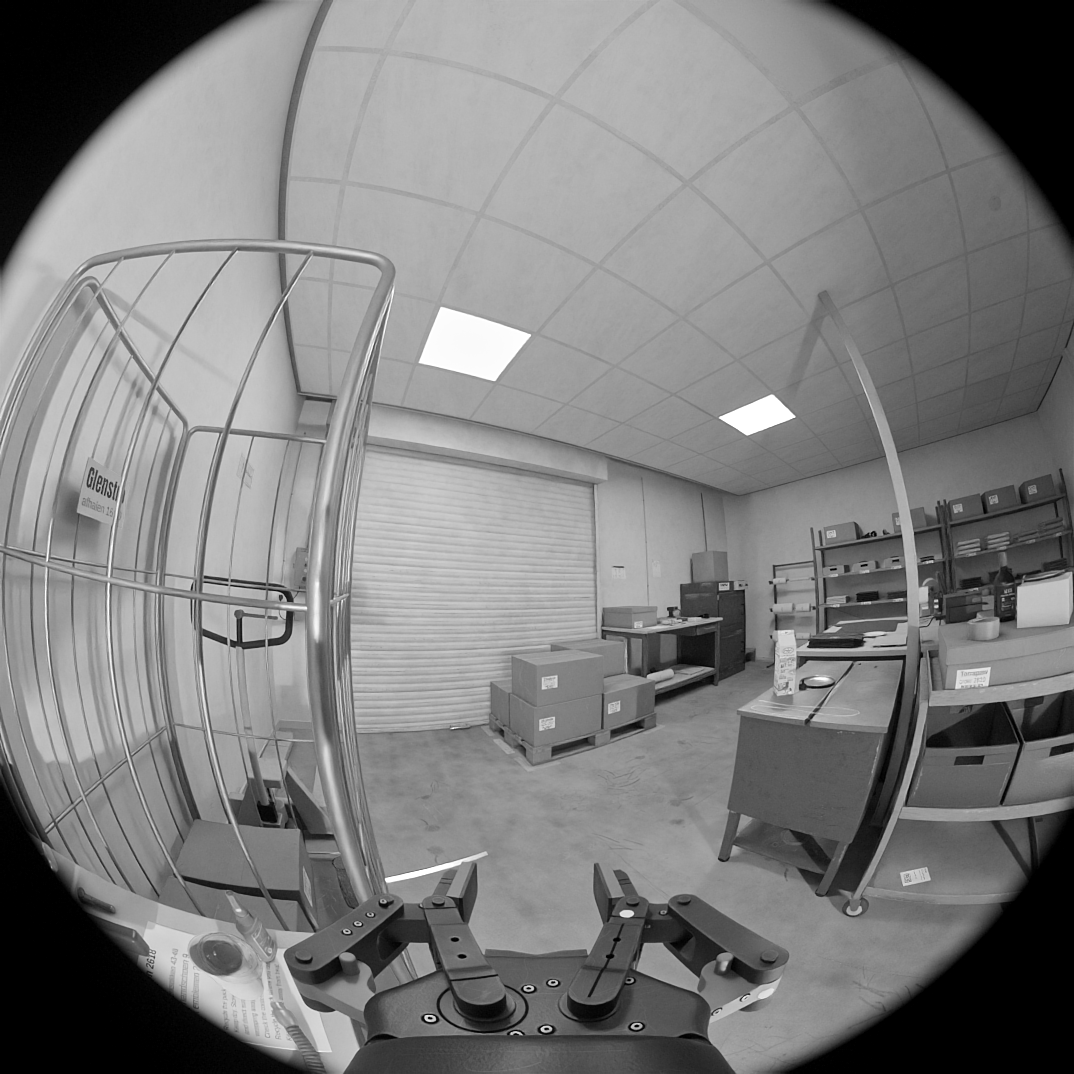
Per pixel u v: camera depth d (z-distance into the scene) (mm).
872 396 1001
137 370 378
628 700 2418
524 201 945
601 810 1376
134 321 294
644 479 4352
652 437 3156
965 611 741
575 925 598
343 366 1925
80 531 259
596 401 2556
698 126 517
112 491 347
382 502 2655
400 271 1253
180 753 497
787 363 1807
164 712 492
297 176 587
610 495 3985
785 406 2343
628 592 3873
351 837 232
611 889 82
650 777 1681
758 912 470
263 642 853
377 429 2500
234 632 1289
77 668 180
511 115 552
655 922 59
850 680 969
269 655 1915
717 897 617
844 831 489
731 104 380
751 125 439
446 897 72
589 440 3269
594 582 3590
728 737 2068
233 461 1204
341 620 662
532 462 3199
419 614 2631
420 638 2596
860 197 515
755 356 1811
